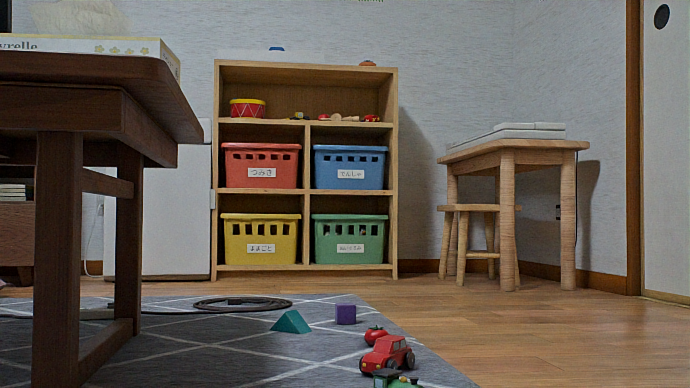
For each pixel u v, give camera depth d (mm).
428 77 2787
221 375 907
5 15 2279
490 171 2664
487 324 1399
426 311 1591
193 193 2291
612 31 2069
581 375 946
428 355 1047
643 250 1932
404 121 2765
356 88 2715
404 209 2754
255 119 2346
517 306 1698
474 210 2200
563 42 2392
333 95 2699
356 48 2742
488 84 2828
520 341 1205
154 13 2617
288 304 1609
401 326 1363
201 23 2645
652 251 1891
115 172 2234
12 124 721
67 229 761
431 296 1903
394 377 738
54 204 760
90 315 1391
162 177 2268
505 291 2055
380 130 2505
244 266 2325
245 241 2352
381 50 2758
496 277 2560
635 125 1958
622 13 2016
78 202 786
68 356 759
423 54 2787
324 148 2390
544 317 1509
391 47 2766
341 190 2388
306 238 2362
